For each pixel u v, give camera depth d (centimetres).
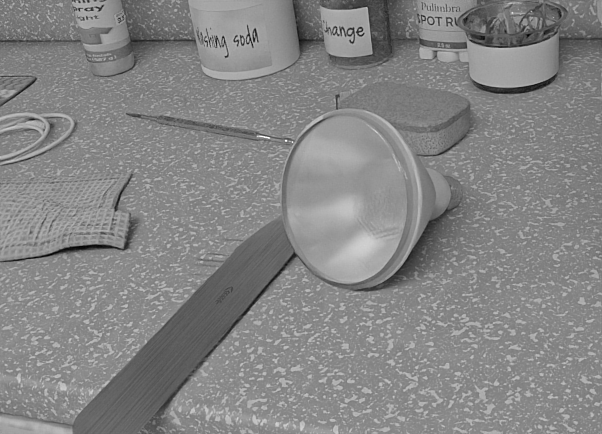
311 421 55.1
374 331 61.5
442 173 78.4
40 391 62.4
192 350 61.7
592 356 56.4
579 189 73.0
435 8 96.3
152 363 61.1
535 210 71.4
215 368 60.6
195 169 85.8
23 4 123.3
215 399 58.0
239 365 60.6
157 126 95.5
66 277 73.0
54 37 124.1
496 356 57.6
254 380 59.1
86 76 111.3
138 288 70.1
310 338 61.9
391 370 58.0
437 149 80.4
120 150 91.8
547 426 52.0
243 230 75.2
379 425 54.0
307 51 107.7
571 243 66.9
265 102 96.8
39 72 115.0
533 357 57.1
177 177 85.0
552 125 83.0
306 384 58.0
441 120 79.8
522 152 79.5
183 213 79.0
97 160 90.6
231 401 57.7
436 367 57.6
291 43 103.7
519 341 58.5
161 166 87.4
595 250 65.7
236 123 93.3
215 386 59.1
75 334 66.2
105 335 65.6
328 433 54.6
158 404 57.7
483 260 66.7
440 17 96.5
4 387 63.6
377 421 54.3
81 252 75.9
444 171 78.7
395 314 62.8
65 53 119.8
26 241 76.4
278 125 91.4
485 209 72.5
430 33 98.1
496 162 78.7
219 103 98.3
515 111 86.5
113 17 107.1
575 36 98.7
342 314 63.6
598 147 78.3
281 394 57.5
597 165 75.8
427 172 65.9
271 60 102.3
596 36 97.9
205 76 105.6
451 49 97.7
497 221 70.8
